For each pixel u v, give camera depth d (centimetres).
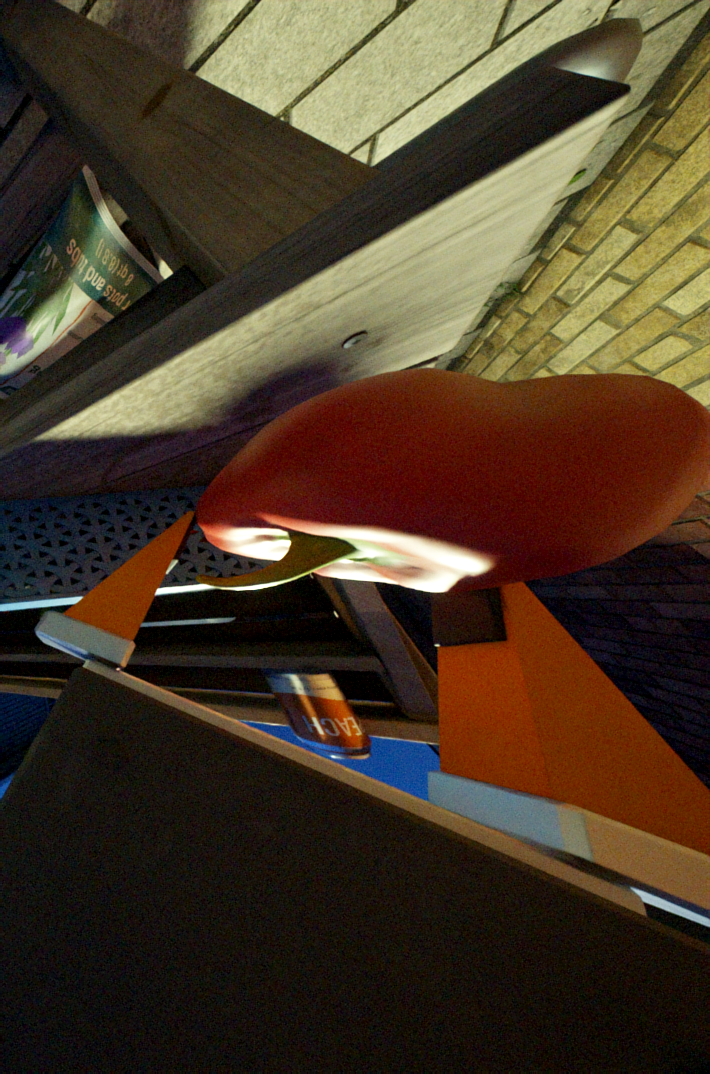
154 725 6.3
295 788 5.3
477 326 97.1
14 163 52.1
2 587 22.2
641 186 58.3
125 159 18.3
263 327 11.0
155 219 18.3
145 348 12.8
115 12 39.8
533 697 6.6
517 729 6.5
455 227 8.4
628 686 120.8
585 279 71.6
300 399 15.4
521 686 6.8
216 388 14.0
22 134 49.1
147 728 6.3
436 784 7.2
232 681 49.3
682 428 5.0
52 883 5.2
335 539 8.4
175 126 16.2
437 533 6.0
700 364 63.3
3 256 48.3
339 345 12.2
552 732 6.2
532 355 89.7
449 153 7.8
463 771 6.9
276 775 5.5
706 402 65.2
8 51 38.9
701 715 101.5
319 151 11.4
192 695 51.7
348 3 40.7
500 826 5.9
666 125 52.8
